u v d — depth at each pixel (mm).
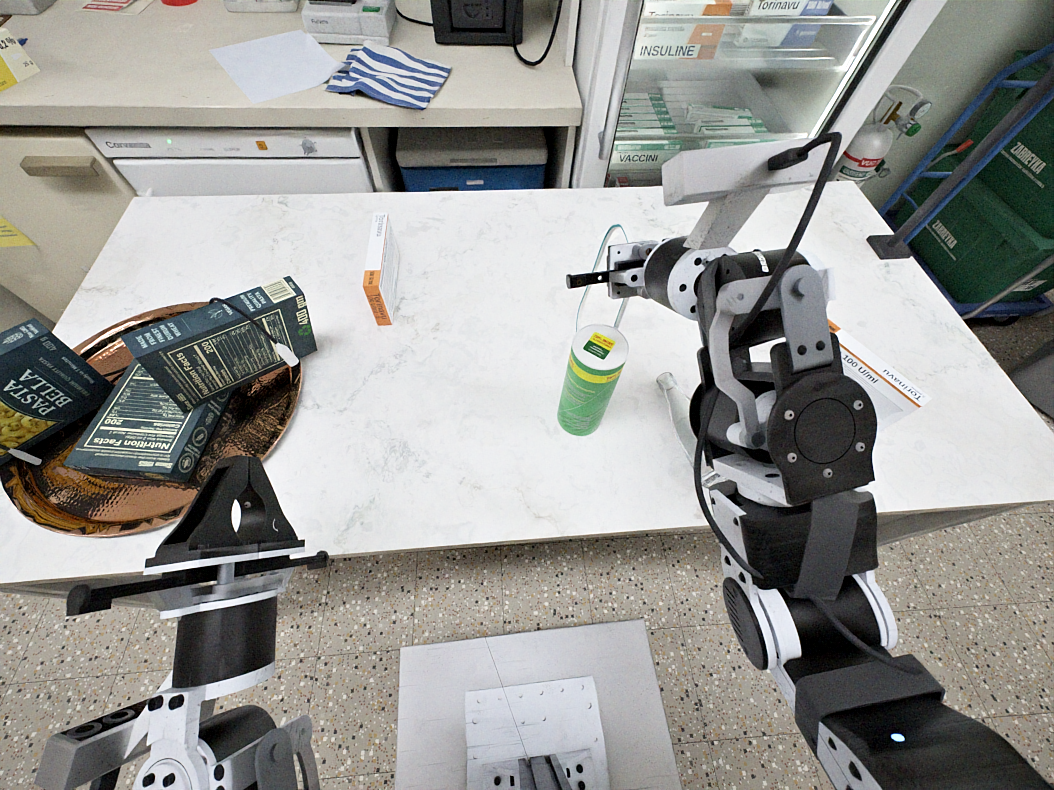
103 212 1069
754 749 1084
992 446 641
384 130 1129
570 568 1287
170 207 859
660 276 329
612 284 382
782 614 273
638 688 746
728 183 251
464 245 831
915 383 695
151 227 828
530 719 711
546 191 926
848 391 239
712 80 1410
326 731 1075
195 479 578
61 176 958
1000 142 1232
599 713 726
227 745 260
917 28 814
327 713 1093
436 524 557
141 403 593
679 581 1278
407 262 802
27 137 917
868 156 1585
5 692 1100
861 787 210
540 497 580
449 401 652
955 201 1656
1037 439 650
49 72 915
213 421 612
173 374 522
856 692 240
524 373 682
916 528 814
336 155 986
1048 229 1414
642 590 1262
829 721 232
